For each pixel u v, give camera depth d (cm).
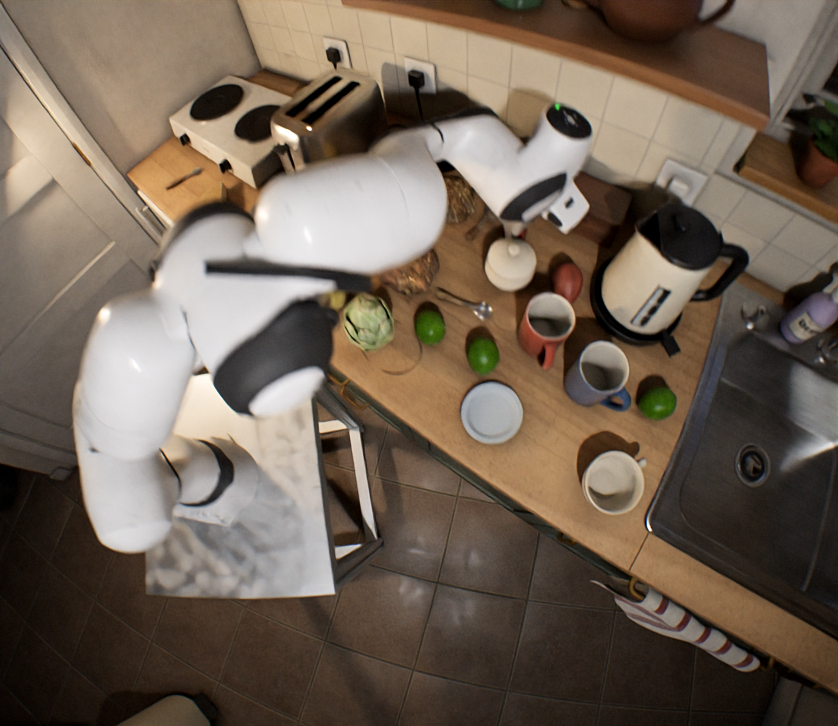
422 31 83.1
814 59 39.8
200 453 55.6
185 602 105.5
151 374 29.0
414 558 108.7
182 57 116.5
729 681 57.4
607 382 56.3
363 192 32.6
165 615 102.3
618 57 40.6
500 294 71.9
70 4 83.9
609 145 69.7
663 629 42.5
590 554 78.4
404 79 97.8
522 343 62.9
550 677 75.0
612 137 68.1
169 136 125.4
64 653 90.7
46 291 111.4
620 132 66.2
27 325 109.1
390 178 34.6
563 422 55.3
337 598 103.5
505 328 67.6
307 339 29.7
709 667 62.2
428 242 38.0
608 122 66.7
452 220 83.2
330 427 130.8
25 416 116.4
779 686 50.2
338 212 31.1
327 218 30.7
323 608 101.6
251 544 60.6
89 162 106.5
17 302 104.1
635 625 78.1
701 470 55.3
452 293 74.0
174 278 33.8
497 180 50.7
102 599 105.8
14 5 73.3
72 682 83.5
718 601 32.1
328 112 84.2
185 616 102.1
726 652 31.5
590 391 50.2
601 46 42.5
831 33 37.7
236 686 85.4
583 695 68.8
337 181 32.4
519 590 95.2
